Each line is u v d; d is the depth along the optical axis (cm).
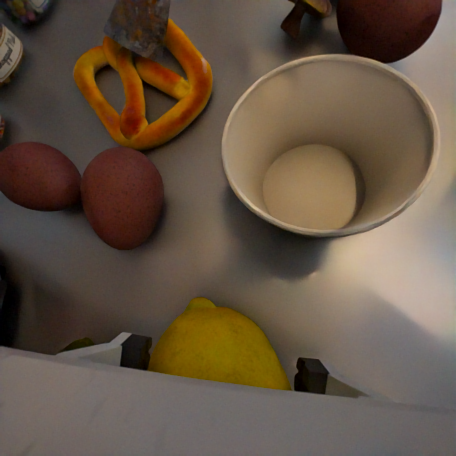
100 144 24.8
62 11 33.1
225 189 20.2
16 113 29.6
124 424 5.1
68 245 22.6
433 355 14.2
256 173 17.7
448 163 16.6
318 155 18.6
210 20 25.5
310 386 10.4
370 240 16.6
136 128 21.5
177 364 10.7
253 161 17.0
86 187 16.3
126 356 10.5
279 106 15.7
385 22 15.4
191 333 11.7
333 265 16.8
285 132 17.6
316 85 14.6
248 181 16.0
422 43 16.2
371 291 15.9
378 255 16.3
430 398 13.7
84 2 32.3
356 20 16.5
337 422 6.0
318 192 17.9
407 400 14.0
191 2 27.0
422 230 16.0
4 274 23.5
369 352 15.1
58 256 22.6
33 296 22.2
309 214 17.7
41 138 27.3
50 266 22.5
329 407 6.6
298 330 16.3
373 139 15.3
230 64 23.3
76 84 26.2
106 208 15.9
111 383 6.4
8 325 22.1
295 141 18.6
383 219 10.4
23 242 24.1
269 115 15.9
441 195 16.2
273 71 13.6
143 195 16.8
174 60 25.3
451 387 13.6
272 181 18.9
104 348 9.9
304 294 16.8
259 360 11.1
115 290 20.3
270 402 6.5
